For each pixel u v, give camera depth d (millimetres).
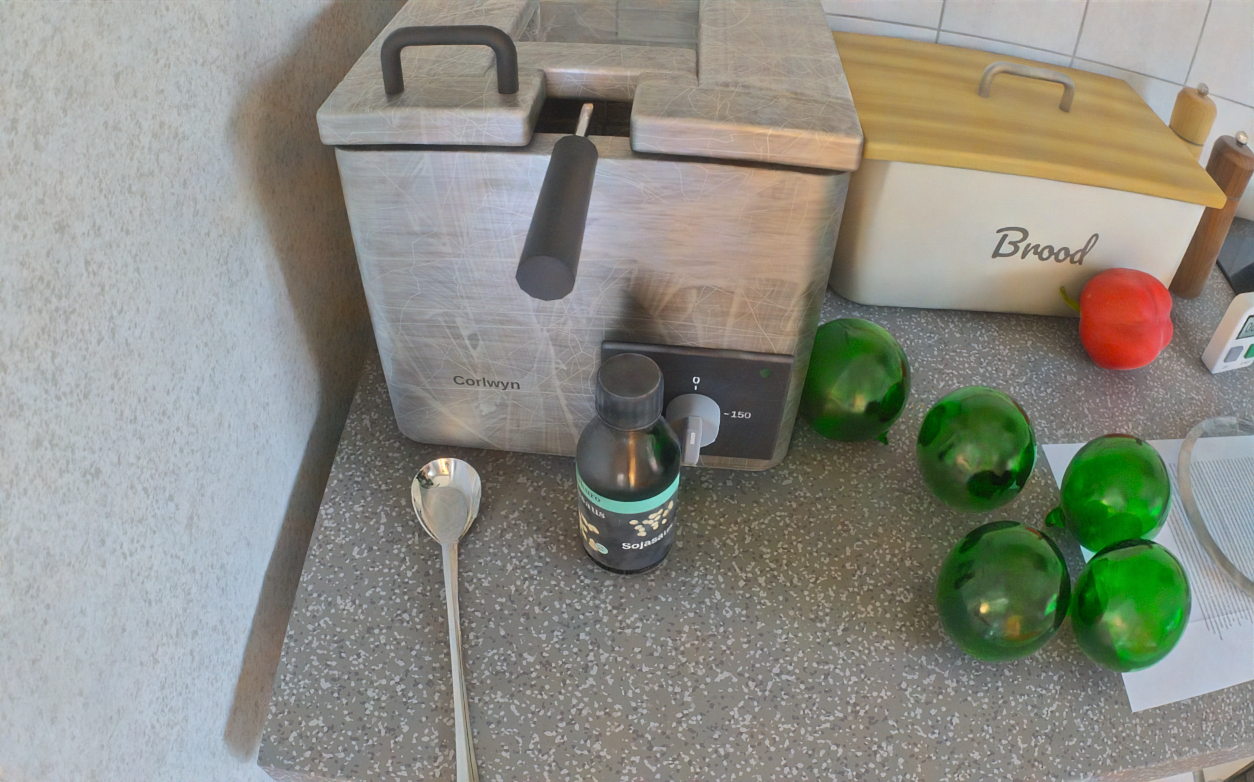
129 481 324
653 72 377
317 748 398
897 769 400
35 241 245
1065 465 540
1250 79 665
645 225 388
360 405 563
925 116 565
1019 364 608
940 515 512
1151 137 591
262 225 455
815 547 496
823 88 373
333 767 392
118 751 295
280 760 391
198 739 374
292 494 524
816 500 519
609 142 372
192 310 379
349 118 354
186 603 375
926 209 572
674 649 449
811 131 345
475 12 430
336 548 485
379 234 403
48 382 261
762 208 375
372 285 430
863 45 649
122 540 316
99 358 297
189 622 377
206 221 385
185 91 343
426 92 361
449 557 475
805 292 410
